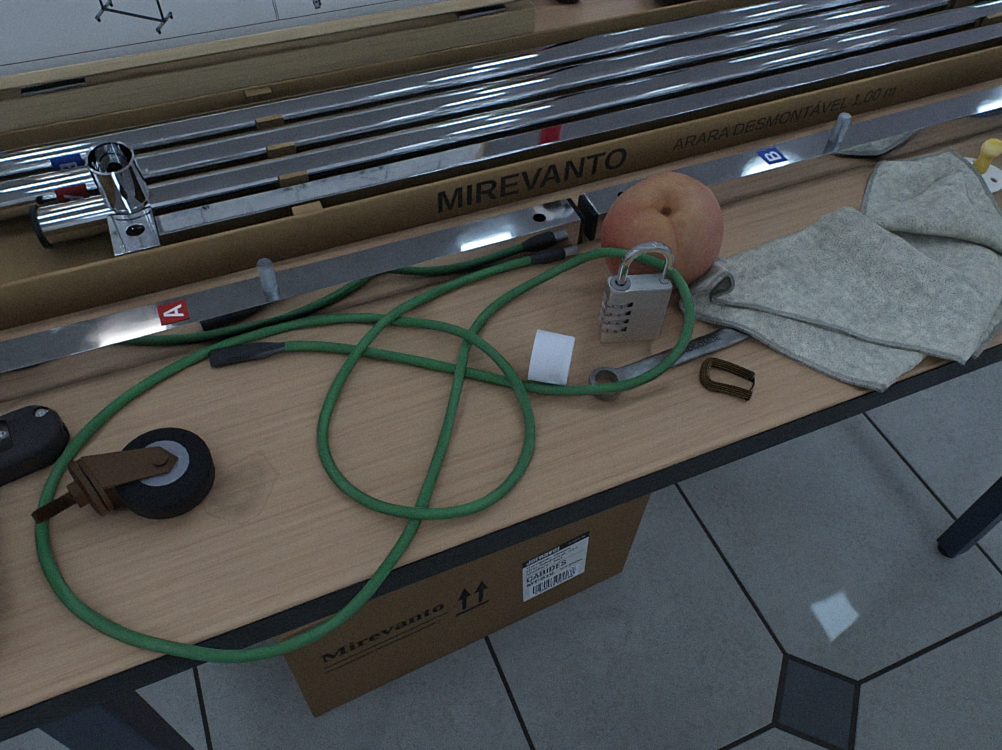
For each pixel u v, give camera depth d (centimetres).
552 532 100.9
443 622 106.5
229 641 40.7
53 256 55.2
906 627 122.4
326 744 109.0
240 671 114.6
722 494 135.6
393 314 51.8
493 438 47.7
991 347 53.8
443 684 114.5
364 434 47.6
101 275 51.3
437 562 43.8
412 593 94.9
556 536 102.5
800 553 129.3
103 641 39.5
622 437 48.1
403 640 104.7
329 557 42.6
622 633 120.1
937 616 123.7
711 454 48.0
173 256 52.4
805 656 119.0
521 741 110.1
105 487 41.5
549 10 79.5
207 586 41.4
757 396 50.5
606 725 111.9
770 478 137.9
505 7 69.0
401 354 50.6
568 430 48.3
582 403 49.6
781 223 60.8
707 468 49.4
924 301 53.8
